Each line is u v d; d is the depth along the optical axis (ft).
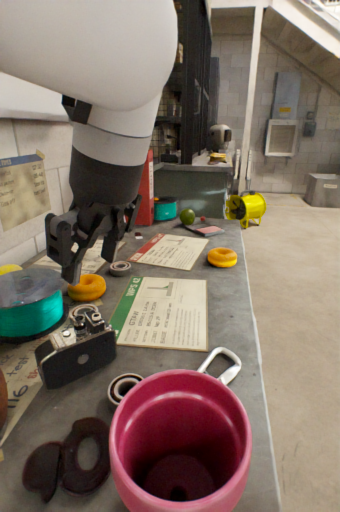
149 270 2.862
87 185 0.927
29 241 3.140
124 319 2.101
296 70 16.573
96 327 1.548
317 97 16.835
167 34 0.521
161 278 2.693
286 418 4.102
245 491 1.115
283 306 6.749
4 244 2.779
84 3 0.365
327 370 4.946
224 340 1.920
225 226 4.232
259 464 1.206
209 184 7.124
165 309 2.227
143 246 3.427
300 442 3.787
